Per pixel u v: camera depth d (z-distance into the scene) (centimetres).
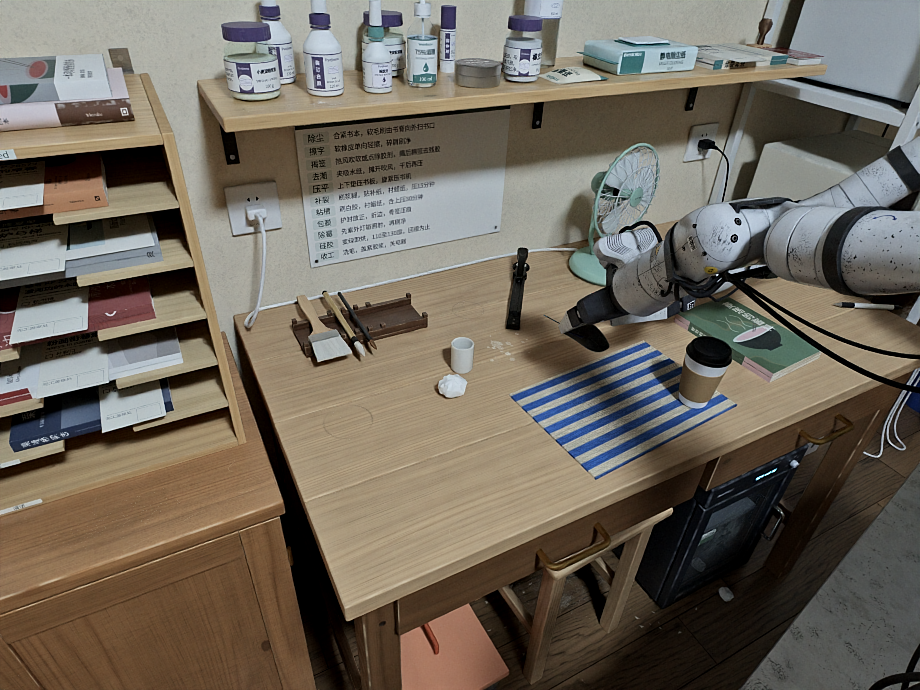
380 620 74.6
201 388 85.2
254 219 100.2
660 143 138.9
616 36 118.0
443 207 119.9
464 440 86.6
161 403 79.6
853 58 121.2
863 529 168.7
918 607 81.7
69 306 70.7
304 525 140.0
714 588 151.8
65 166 67.5
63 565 71.2
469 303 117.5
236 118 73.5
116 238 69.3
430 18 99.5
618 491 80.5
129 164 74.7
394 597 68.5
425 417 90.3
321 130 100.5
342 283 119.0
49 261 64.1
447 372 99.6
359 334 103.6
